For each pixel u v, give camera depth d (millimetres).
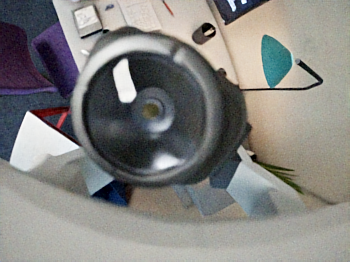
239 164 53
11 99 799
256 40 497
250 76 649
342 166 346
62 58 611
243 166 51
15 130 865
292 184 474
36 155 481
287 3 289
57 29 546
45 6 721
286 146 624
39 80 433
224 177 57
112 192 1301
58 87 638
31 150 468
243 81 713
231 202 605
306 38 308
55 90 541
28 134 452
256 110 731
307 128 467
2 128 800
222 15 418
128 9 451
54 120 1018
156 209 974
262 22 418
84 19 393
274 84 227
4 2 541
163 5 507
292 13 297
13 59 335
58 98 996
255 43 511
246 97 756
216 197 563
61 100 1011
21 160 451
